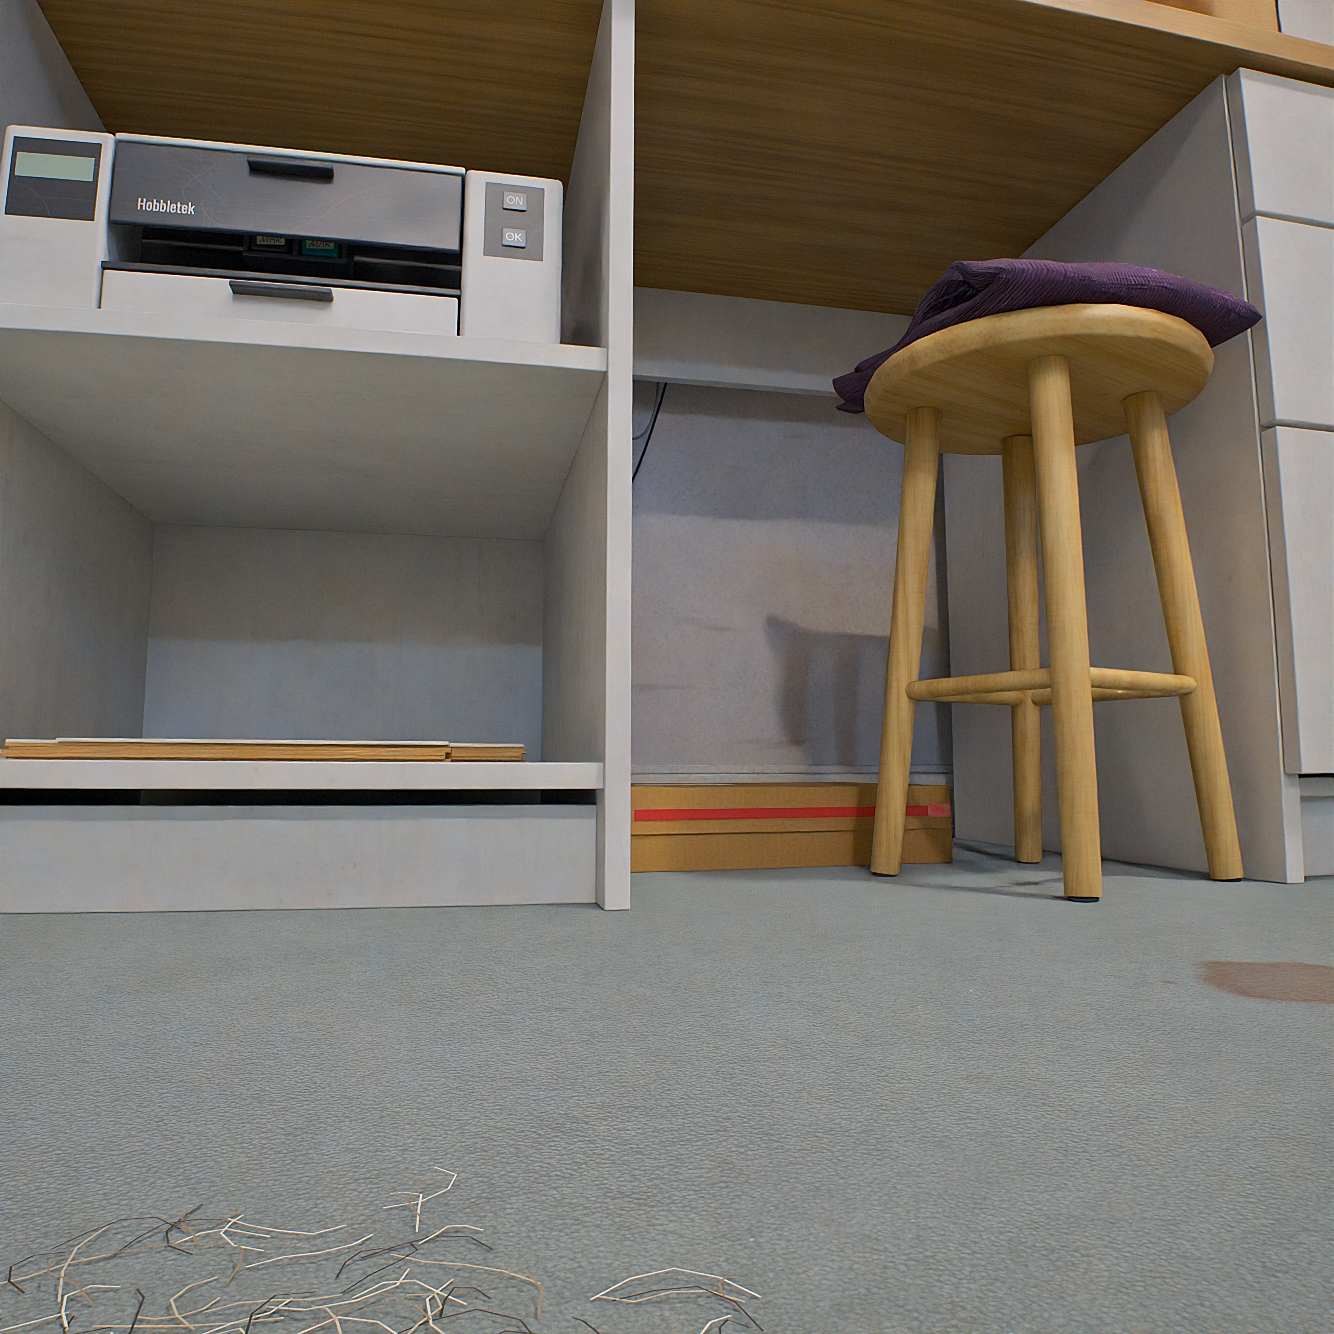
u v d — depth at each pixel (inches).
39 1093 10.82
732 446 53.00
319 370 27.18
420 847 26.27
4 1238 7.40
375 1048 12.91
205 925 22.73
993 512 48.10
